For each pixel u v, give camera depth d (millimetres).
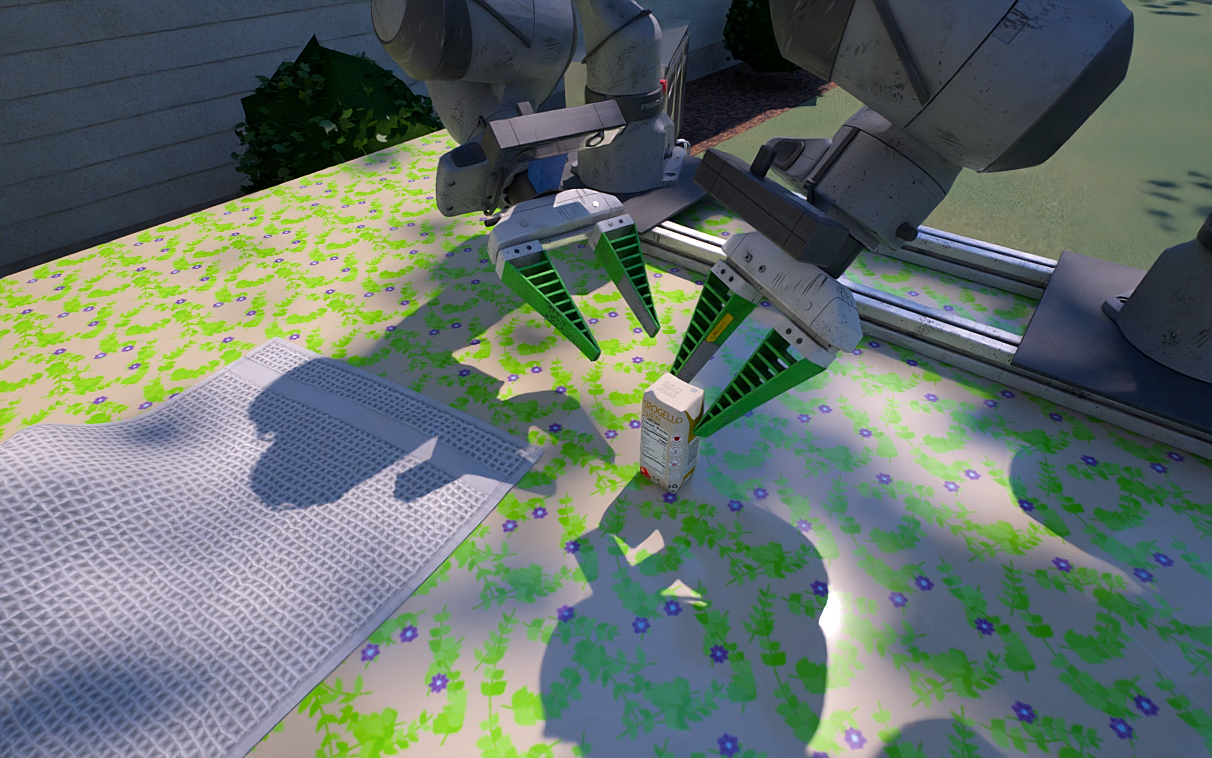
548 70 542
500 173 541
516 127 472
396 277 837
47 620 432
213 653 429
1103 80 278
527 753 378
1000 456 559
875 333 701
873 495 528
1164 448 562
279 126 1868
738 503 524
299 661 423
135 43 1945
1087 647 421
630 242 573
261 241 931
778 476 546
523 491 540
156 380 673
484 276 834
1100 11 271
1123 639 425
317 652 428
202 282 838
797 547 489
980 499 522
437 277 835
